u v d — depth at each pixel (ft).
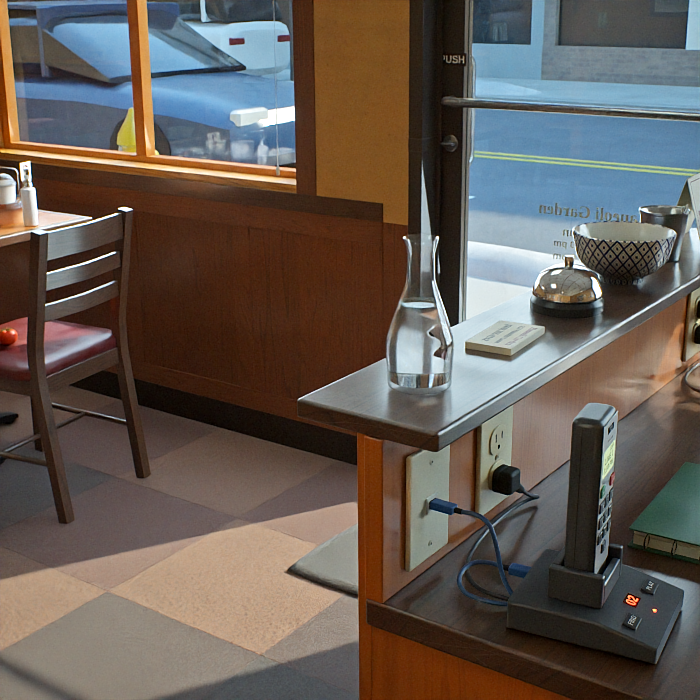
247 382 12.237
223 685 7.941
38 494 11.003
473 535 3.749
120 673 8.088
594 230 4.748
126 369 11.061
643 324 4.763
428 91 10.106
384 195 10.568
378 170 10.534
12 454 10.485
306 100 10.794
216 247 12.000
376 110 10.375
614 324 4.024
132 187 12.489
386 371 3.549
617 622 3.062
